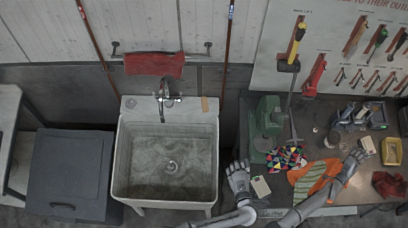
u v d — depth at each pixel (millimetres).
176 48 1607
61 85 1943
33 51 1620
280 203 1729
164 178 2138
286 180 1779
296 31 1333
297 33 1326
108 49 1617
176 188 2113
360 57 1538
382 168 1797
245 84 1890
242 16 1387
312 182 1746
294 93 1909
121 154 1985
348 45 1462
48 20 1404
